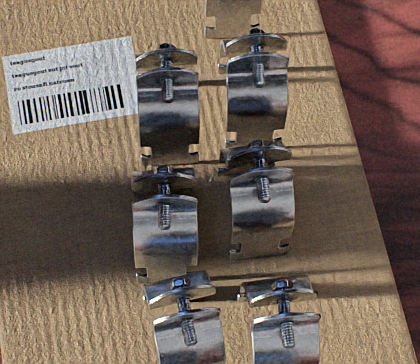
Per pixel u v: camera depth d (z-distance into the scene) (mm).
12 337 552
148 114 548
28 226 575
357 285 567
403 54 627
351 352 553
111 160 592
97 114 602
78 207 580
